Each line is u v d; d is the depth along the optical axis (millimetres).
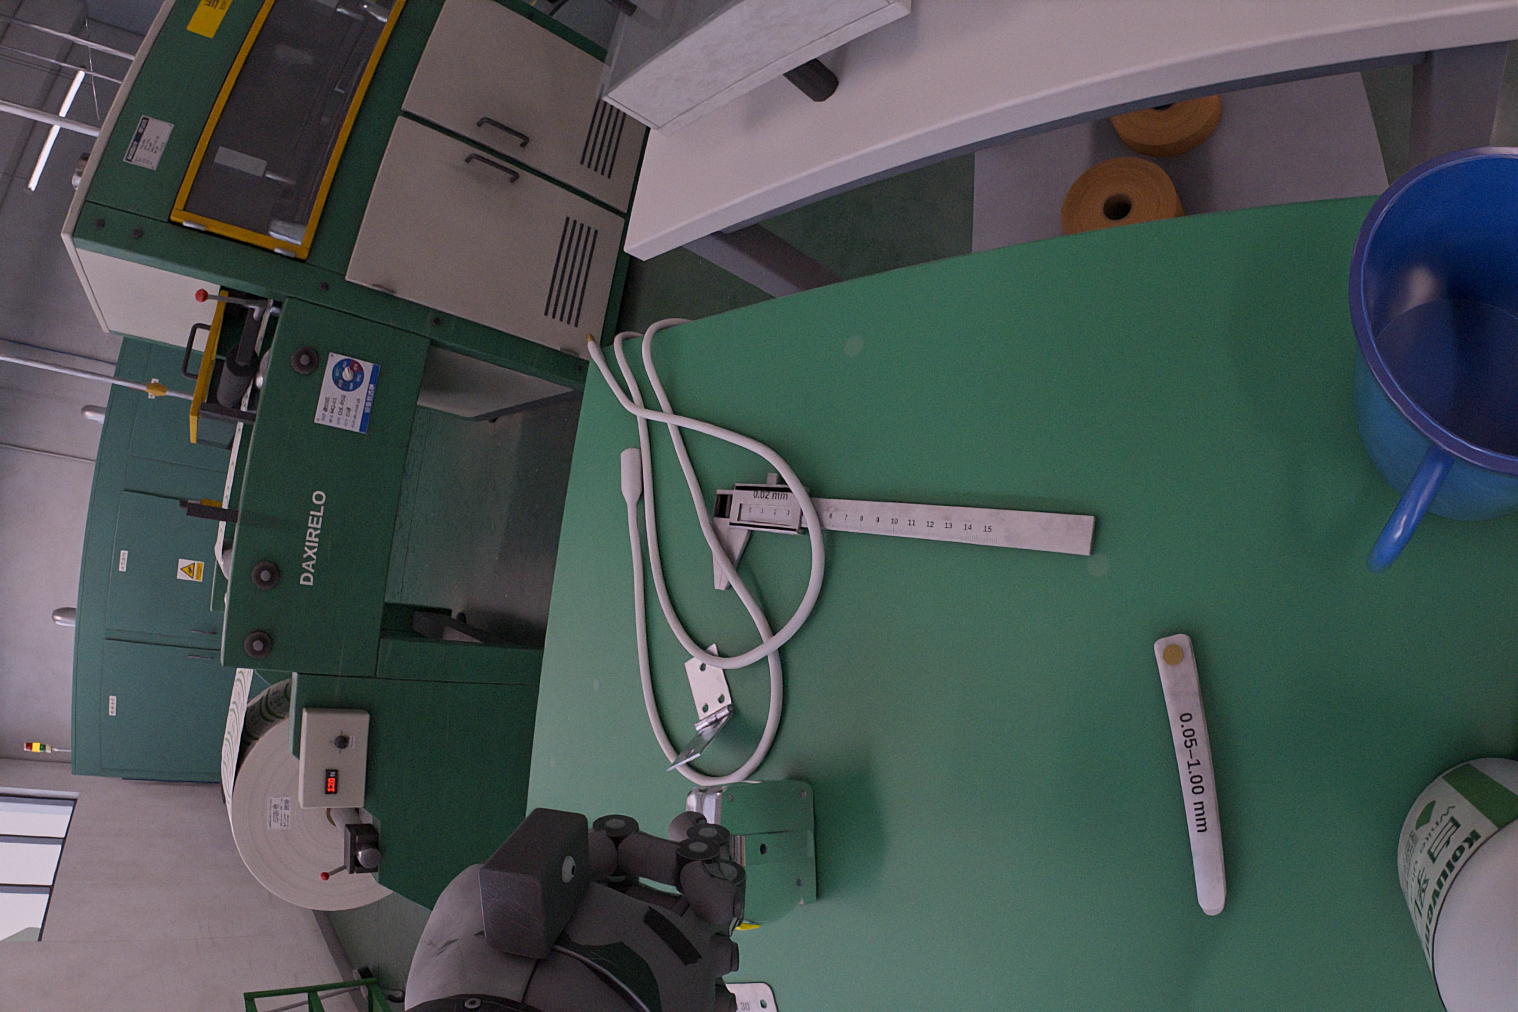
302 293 1355
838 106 401
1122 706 243
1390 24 170
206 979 2902
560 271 1814
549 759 532
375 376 1497
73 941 2661
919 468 328
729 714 389
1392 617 175
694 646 416
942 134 349
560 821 149
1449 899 95
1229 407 226
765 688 379
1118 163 749
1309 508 201
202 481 3499
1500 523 149
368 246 1436
